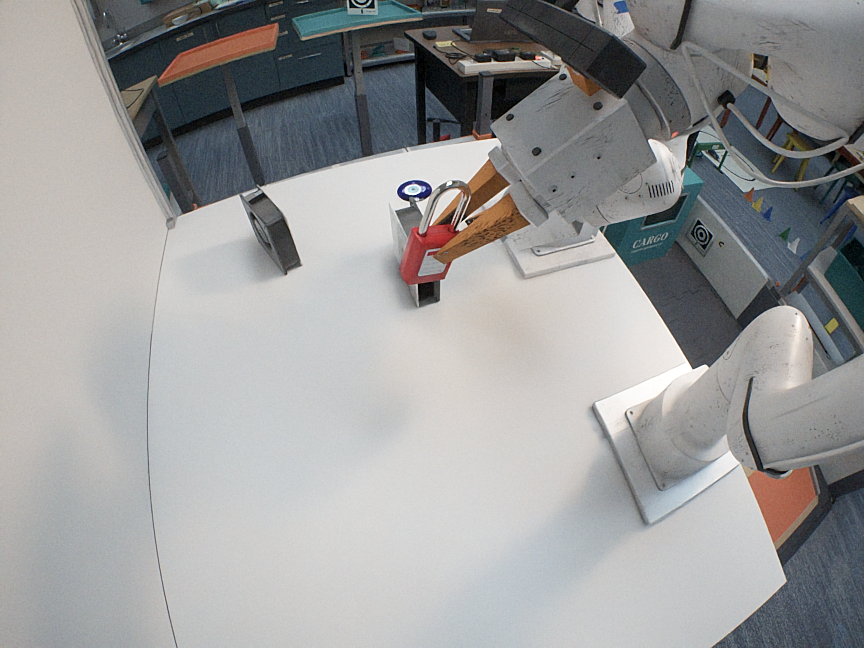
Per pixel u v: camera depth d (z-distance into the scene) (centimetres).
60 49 32.1
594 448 51.3
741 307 150.9
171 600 37.7
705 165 228.9
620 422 51.8
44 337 31.7
